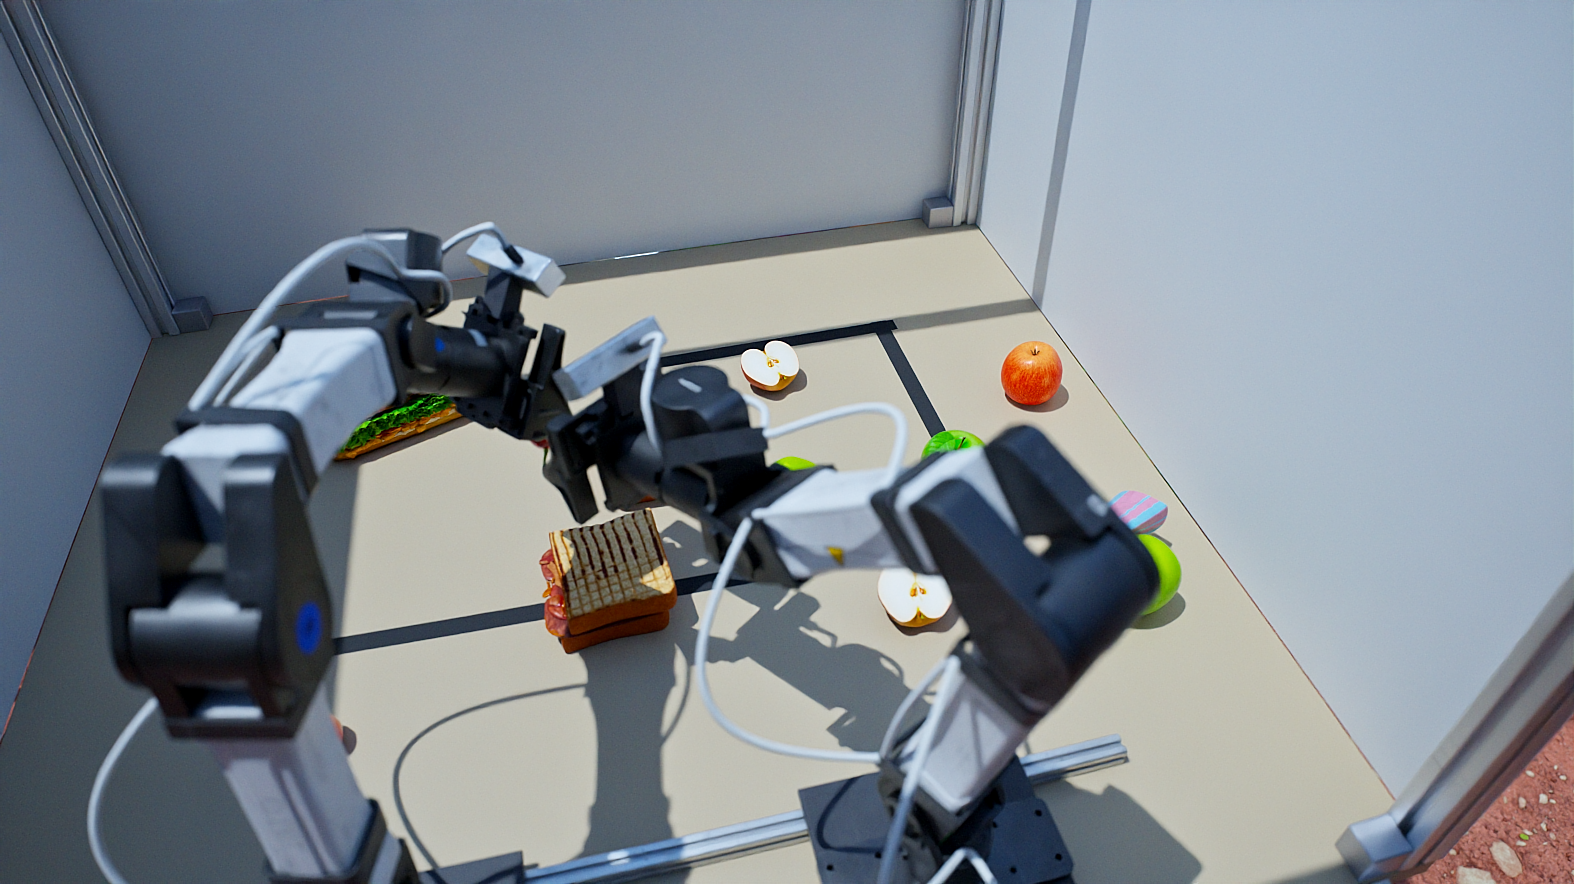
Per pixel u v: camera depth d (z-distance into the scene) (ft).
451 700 3.141
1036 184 4.532
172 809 2.853
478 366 2.665
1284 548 3.205
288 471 1.658
